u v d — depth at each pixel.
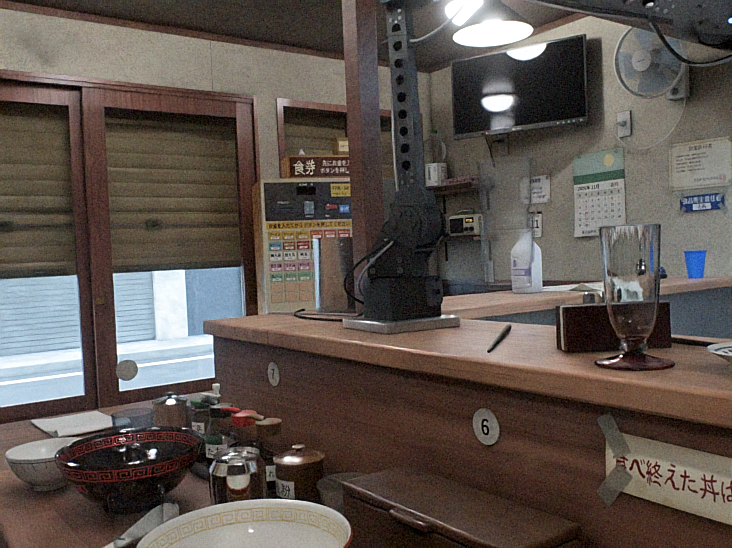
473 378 0.780
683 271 3.137
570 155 3.607
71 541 0.888
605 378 0.639
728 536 0.567
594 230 3.498
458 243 4.330
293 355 1.147
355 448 1.010
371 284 1.116
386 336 1.014
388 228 1.086
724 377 0.610
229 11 3.284
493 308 1.509
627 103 3.322
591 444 0.673
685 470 0.591
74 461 1.024
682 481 0.593
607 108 3.413
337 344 1.007
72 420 1.572
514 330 1.018
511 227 3.965
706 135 3.018
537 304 1.593
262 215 3.282
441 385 0.848
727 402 0.547
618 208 3.385
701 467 0.581
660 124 3.190
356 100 1.343
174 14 3.292
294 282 3.328
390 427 0.938
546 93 3.516
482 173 4.129
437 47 4.019
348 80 1.362
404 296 1.081
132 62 3.357
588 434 0.675
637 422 0.630
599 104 3.448
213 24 3.456
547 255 3.764
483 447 0.794
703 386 0.577
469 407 0.810
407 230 1.068
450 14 3.286
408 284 1.085
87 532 0.915
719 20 0.866
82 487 0.933
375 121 1.356
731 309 2.169
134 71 3.363
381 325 1.043
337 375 1.040
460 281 4.324
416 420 0.891
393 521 0.745
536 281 1.795
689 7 0.896
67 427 1.464
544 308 1.607
